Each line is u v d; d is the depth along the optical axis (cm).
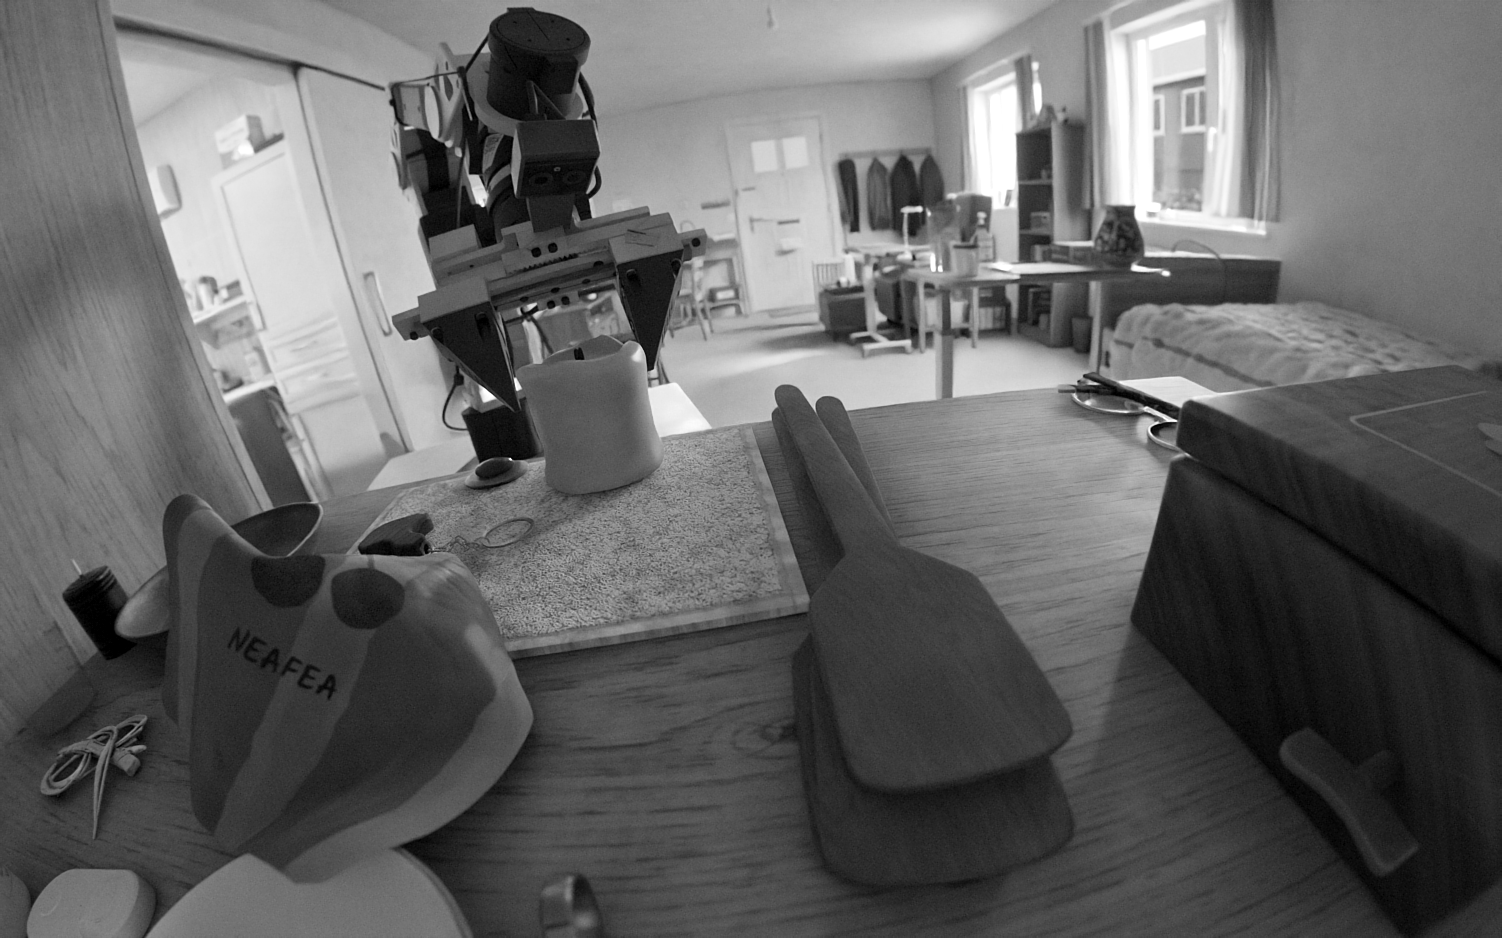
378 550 27.4
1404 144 100.9
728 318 600.7
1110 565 19.1
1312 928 7.2
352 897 10.2
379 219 198.9
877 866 10.1
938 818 10.7
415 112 38.3
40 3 18.1
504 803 14.2
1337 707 8.5
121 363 33.6
